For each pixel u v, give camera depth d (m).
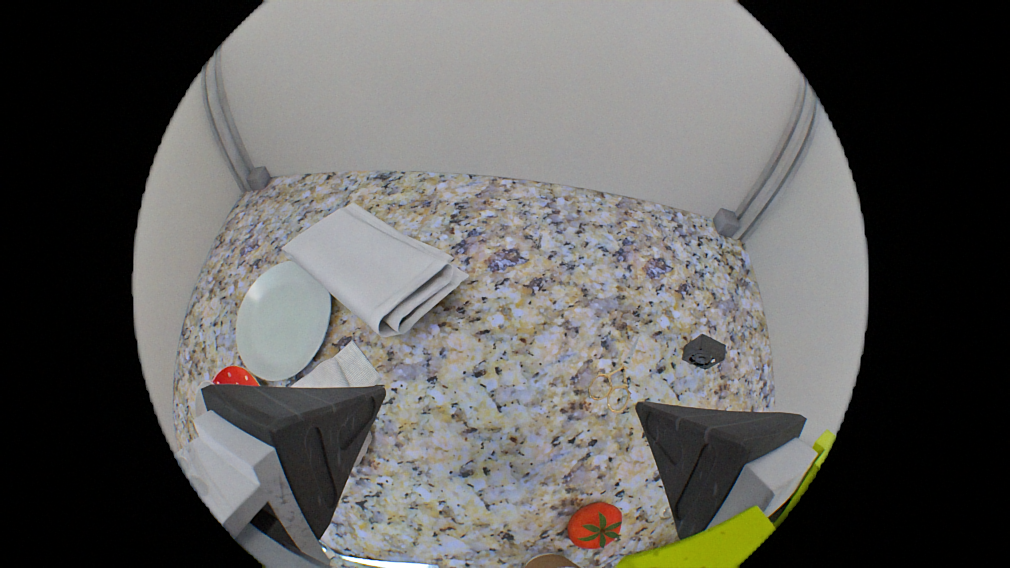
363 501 0.248
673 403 0.318
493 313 0.368
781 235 0.343
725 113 0.291
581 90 0.329
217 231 0.411
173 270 0.281
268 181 0.480
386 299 0.270
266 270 0.380
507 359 0.342
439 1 0.229
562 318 0.369
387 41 0.276
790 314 0.312
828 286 0.218
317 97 0.342
